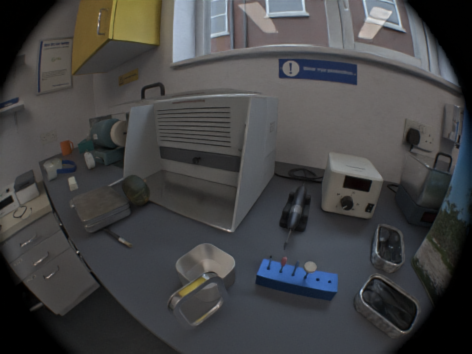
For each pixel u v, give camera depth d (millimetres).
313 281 170
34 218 465
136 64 774
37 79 595
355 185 280
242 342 124
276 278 182
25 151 652
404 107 348
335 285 158
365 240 241
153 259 230
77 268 697
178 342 120
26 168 675
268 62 512
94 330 552
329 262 215
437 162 220
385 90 366
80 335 469
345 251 228
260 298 177
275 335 129
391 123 391
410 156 275
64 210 316
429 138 317
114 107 995
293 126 558
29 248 422
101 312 693
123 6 414
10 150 524
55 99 802
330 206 317
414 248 186
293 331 130
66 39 675
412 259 164
